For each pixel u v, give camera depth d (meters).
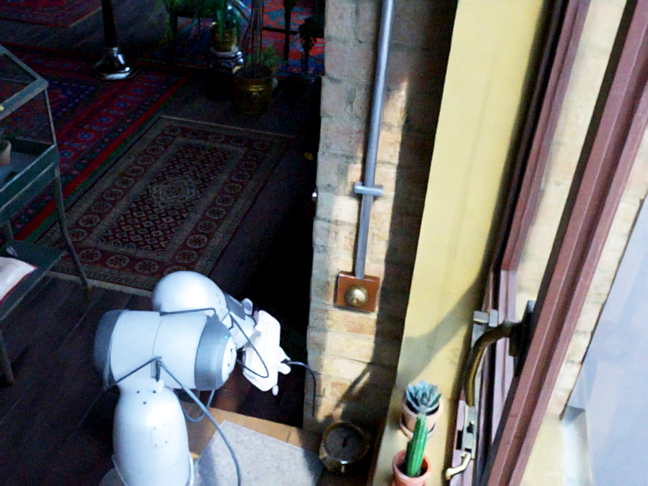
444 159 1.164
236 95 5.130
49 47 6.092
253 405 2.964
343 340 1.608
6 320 3.311
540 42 1.022
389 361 1.611
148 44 6.258
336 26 1.204
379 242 1.432
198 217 4.067
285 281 3.644
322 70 5.938
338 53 1.227
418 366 1.438
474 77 1.074
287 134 4.980
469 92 1.090
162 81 5.601
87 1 7.114
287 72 5.867
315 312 1.580
